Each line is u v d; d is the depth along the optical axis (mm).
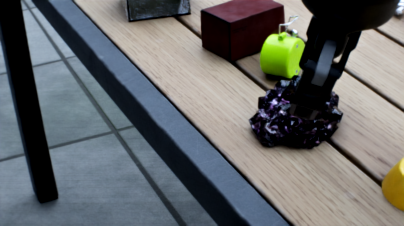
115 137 2013
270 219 590
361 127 700
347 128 700
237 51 820
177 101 755
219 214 638
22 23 1517
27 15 2768
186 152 676
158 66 822
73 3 993
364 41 859
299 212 596
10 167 1907
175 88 778
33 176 1722
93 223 1702
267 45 769
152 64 827
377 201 603
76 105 2169
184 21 926
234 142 687
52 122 2093
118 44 876
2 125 2089
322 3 526
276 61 764
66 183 1840
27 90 1602
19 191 1816
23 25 1520
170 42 873
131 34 897
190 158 669
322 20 538
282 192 620
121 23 927
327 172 641
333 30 541
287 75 770
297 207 602
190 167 670
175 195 1783
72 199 1783
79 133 2038
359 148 671
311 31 573
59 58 2437
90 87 2255
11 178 1865
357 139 683
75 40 925
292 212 596
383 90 760
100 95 2211
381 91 759
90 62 887
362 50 839
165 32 897
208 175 645
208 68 813
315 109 584
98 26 927
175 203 1756
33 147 1681
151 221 1703
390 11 531
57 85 2279
